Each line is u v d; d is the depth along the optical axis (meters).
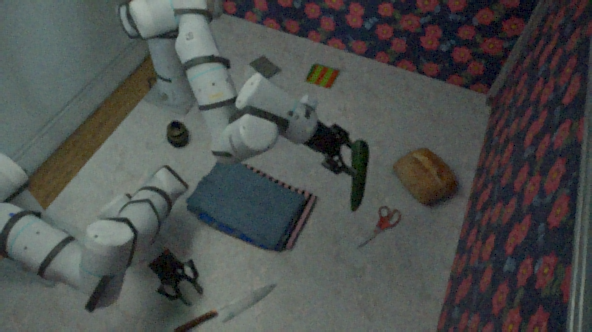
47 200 2.366
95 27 2.498
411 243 1.488
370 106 1.833
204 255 1.447
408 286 1.404
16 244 0.996
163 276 1.294
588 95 0.758
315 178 1.626
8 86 2.131
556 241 0.740
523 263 0.847
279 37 2.063
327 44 2.032
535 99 1.210
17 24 2.050
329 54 2.005
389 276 1.421
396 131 1.761
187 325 1.299
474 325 0.994
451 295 1.305
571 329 0.533
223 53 1.993
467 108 1.839
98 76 2.656
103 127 2.655
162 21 1.137
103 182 1.595
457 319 1.147
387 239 1.494
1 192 1.104
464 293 1.175
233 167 1.611
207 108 1.135
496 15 1.613
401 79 1.926
